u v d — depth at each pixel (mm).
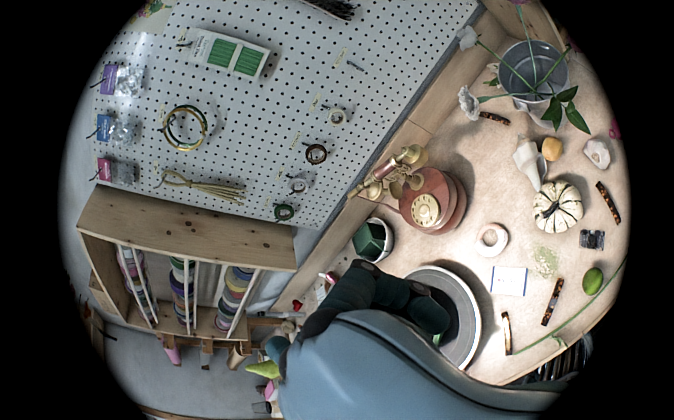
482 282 467
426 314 78
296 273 1039
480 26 437
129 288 620
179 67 356
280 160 598
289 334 1267
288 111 510
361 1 363
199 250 553
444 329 74
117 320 1075
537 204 346
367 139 622
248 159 569
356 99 531
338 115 551
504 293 413
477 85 557
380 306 94
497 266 445
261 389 1328
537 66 335
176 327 910
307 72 456
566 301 290
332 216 860
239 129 505
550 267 340
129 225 462
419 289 88
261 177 619
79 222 343
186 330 932
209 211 660
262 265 634
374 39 433
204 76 392
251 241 672
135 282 599
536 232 384
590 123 277
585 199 294
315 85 482
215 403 1208
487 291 451
